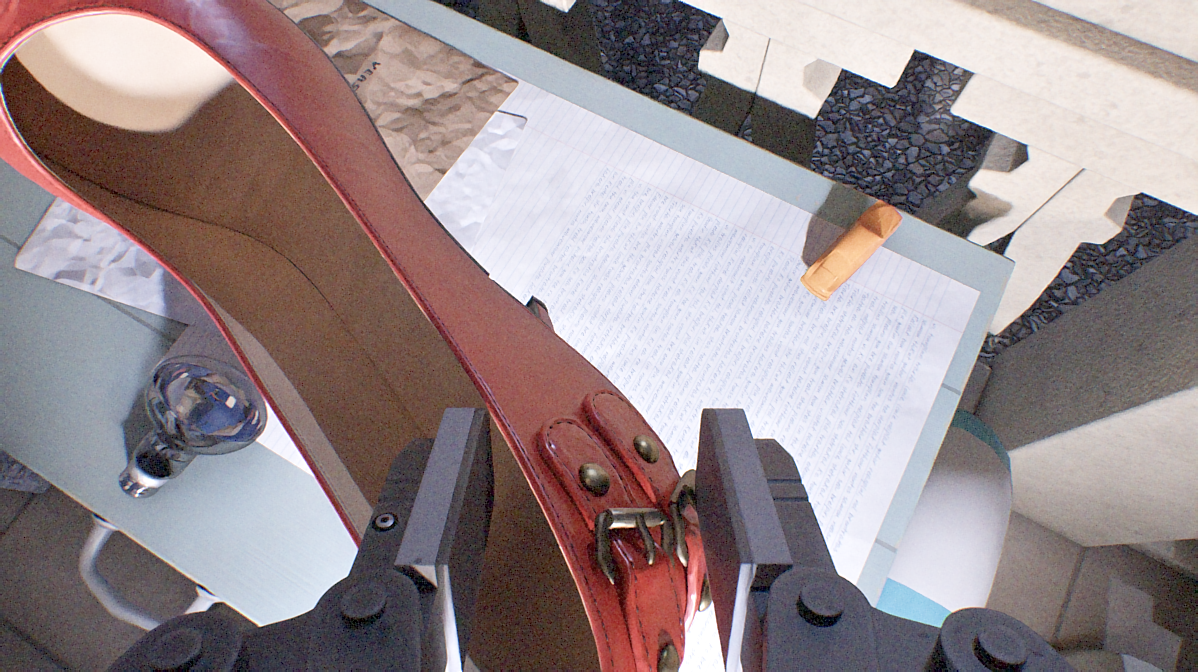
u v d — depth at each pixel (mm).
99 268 564
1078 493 835
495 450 166
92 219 580
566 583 159
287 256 201
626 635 107
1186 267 667
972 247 554
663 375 525
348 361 176
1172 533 799
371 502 146
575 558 107
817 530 100
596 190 579
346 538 491
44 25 155
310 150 153
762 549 92
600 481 115
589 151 592
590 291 549
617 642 105
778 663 76
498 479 167
